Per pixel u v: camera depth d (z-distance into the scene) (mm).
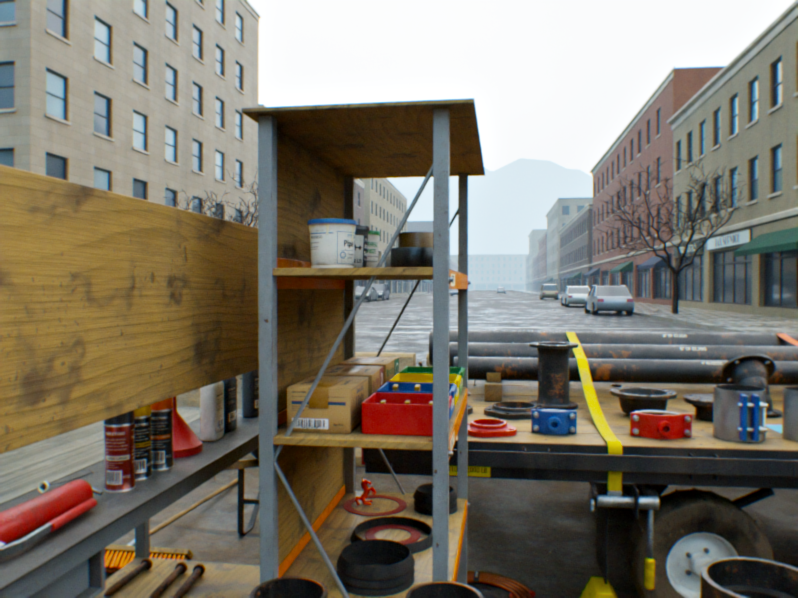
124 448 1459
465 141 1837
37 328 1071
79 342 1180
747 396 2437
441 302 1500
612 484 2395
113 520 1278
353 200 2411
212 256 1730
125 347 1327
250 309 1995
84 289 1195
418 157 2065
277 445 1703
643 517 2573
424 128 1688
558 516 3789
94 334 1225
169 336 1506
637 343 3866
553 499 4097
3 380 996
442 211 1497
